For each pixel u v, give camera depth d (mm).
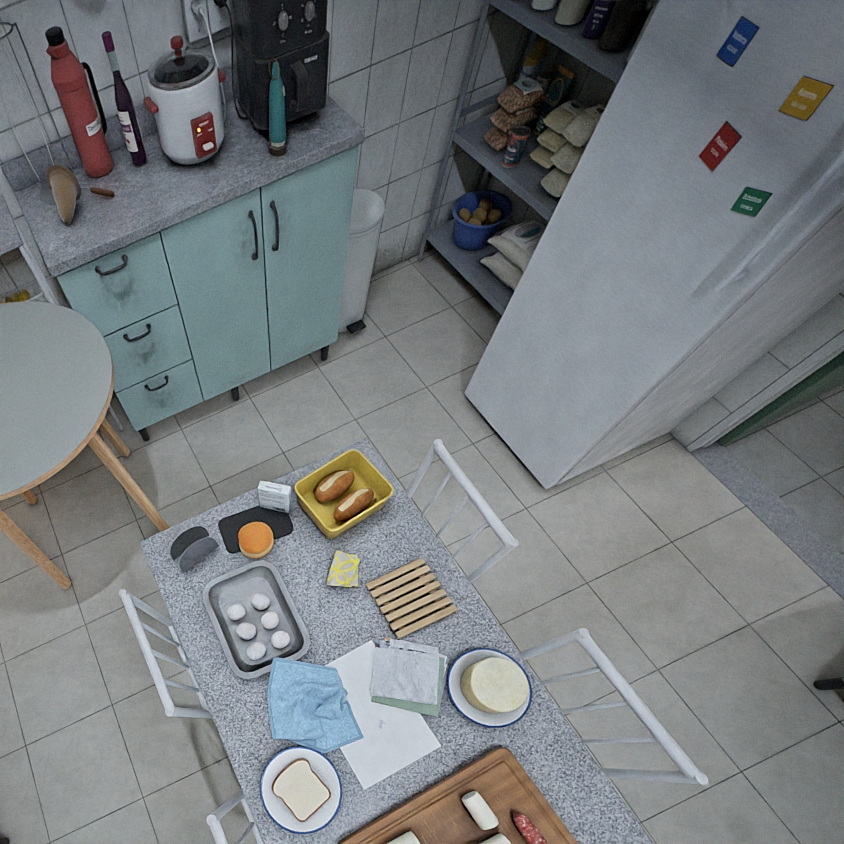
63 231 1347
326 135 1348
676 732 1487
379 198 1799
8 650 1876
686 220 1032
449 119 1827
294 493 1081
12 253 1598
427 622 927
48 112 1333
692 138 965
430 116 1787
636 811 1428
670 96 968
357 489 1063
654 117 1006
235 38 1283
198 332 1709
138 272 1427
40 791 1670
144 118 1421
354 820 836
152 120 1433
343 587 988
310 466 1101
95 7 1200
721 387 1564
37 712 1772
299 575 1010
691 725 1489
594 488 1803
